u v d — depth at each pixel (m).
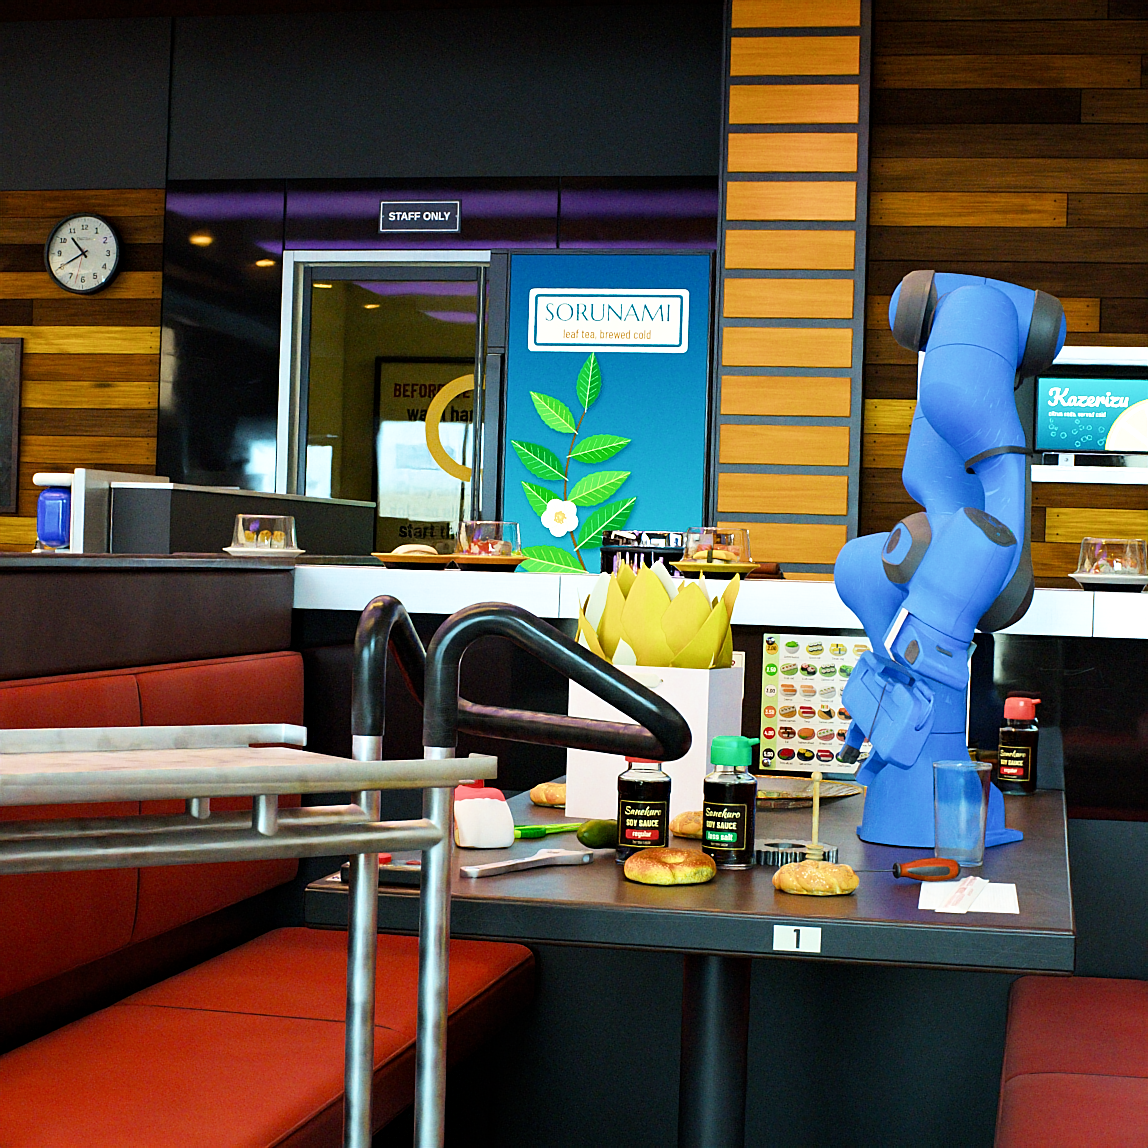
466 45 7.987
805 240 6.547
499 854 2.634
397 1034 2.995
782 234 6.561
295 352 8.168
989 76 6.532
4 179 8.349
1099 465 6.611
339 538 5.330
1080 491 6.491
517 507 6.976
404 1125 3.226
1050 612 3.565
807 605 3.646
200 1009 3.076
